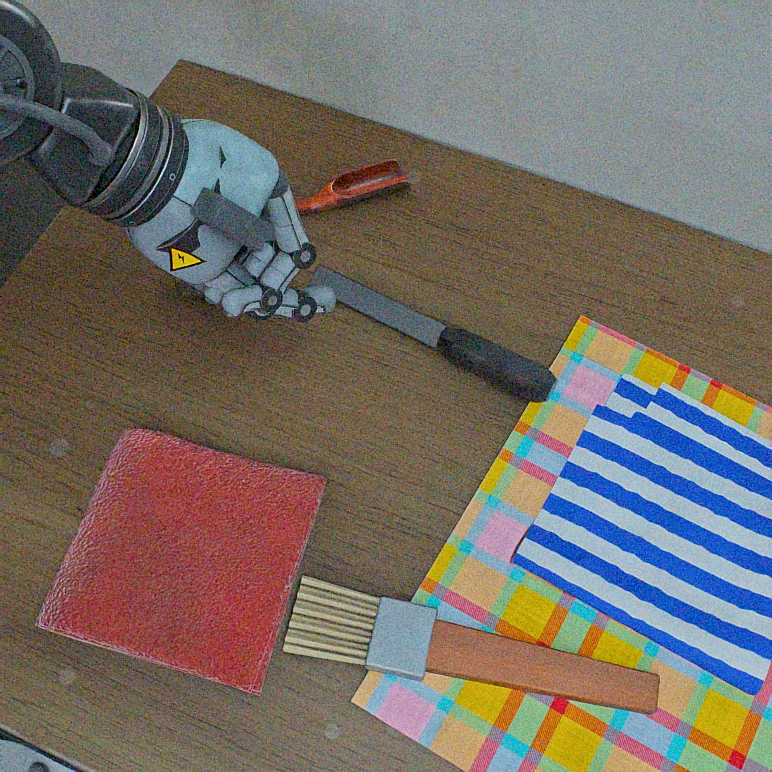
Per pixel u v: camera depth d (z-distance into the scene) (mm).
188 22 777
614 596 569
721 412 645
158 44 814
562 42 646
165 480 600
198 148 444
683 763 533
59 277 694
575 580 573
